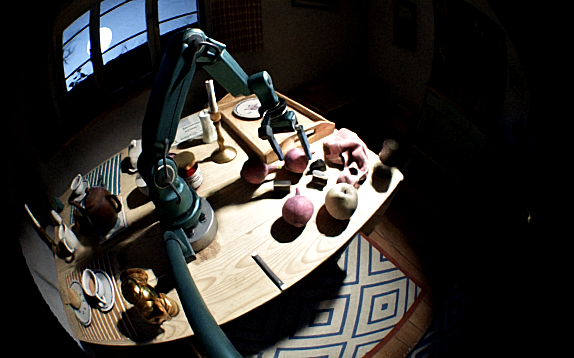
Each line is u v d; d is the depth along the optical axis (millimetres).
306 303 888
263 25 1241
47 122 416
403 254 1017
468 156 1096
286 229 464
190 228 405
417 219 1202
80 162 835
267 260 406
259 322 804
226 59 344
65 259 259
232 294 342
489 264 471
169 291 327
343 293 905
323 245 425
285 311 857
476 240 801
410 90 1837
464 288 527
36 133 328
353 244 1150
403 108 2048
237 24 1050
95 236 395
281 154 590
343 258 1086
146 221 473
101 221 365
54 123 482
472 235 869
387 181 552
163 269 370
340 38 1744
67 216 418
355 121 1855
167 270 370
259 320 815
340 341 648
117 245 394
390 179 557
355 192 451
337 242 426
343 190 461
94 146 895
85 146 833
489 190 834
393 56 1803
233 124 751
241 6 975
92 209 347
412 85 1777
